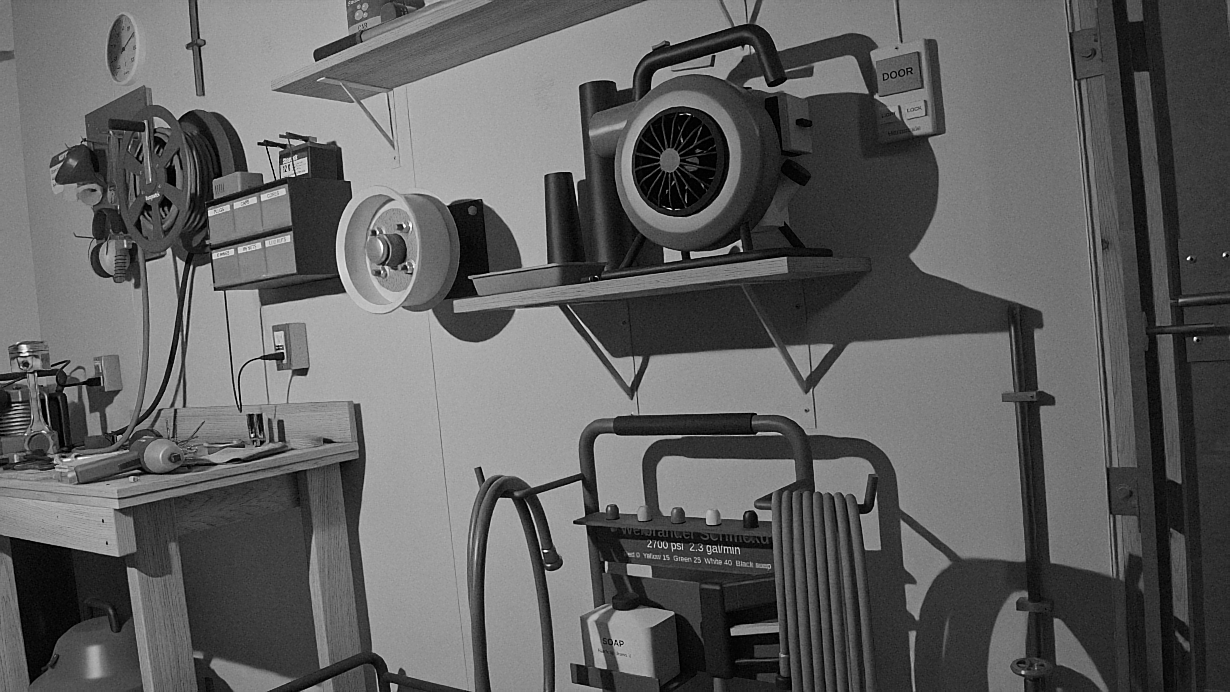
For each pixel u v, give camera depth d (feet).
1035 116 3.802
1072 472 3.832
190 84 7.583
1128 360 3.669
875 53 4.128
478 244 5.732
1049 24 3.736
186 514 5.757
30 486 5.870
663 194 4.132
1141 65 3.548
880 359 4.298
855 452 4.408
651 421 4.587
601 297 4.371
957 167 4.015
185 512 5.753
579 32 5.166
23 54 9.531
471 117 5.708
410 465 6.310
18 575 8.017
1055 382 3.845
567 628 5.587
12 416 8.271
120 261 7.976
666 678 4.472
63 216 9.203
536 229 5.470
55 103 9.137
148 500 5.281
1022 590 3.994
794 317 4.528
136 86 8.123
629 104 4.202
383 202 5.499
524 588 5.771
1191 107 3.311
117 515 5.217
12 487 6.061
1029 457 3.879
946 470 4.155
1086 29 3.644
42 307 9.679
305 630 7.229
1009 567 4.020
